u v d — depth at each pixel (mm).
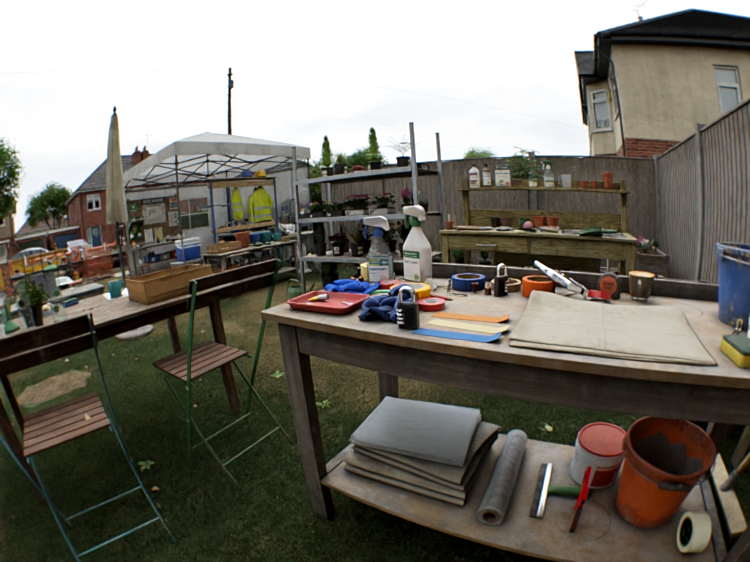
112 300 1582
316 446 1050
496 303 911
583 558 617
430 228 6043
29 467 873
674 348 495
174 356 1507
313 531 1063
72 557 720
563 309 781
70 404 1000
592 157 4272
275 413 1870
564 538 701
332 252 3821
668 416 471
